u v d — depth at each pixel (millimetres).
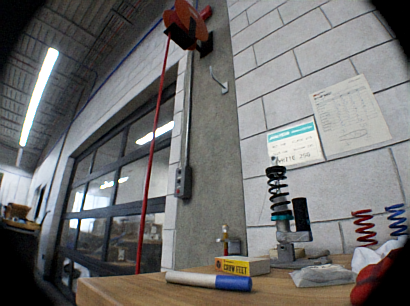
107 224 1939
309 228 401
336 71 723
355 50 690
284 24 993
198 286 246
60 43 4132
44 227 3551
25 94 5566
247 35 1169
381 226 484
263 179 792
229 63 1203
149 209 1524
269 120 865
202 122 1189
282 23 1008
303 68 831
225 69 1210
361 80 645
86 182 2852
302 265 348
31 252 1842
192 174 1095
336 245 549
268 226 721
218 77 1231
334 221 581
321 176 648
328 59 761
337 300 155
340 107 673
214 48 1378
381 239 472
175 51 1806
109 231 1886
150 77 2005
